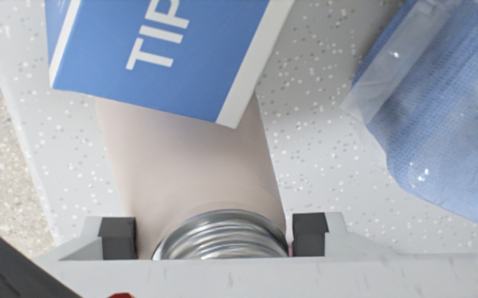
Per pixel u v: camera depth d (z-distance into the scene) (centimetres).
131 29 24.1
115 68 24.7
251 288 21.9
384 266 22.7
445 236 42.4
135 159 29.2
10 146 143.1
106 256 26.9
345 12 34.5
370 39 35.4
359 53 35.7
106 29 24.0
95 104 33.9
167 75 25.1
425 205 41.0
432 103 31.2
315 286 21.9
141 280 22.3
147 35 24.3
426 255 23.4
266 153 29.9
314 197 39.5
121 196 30.0
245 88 25.9
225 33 24.7
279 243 26.6
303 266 22.8
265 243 26.2
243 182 27.5
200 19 24.3
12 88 33.7
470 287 21.7
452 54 30.9
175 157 28.1
